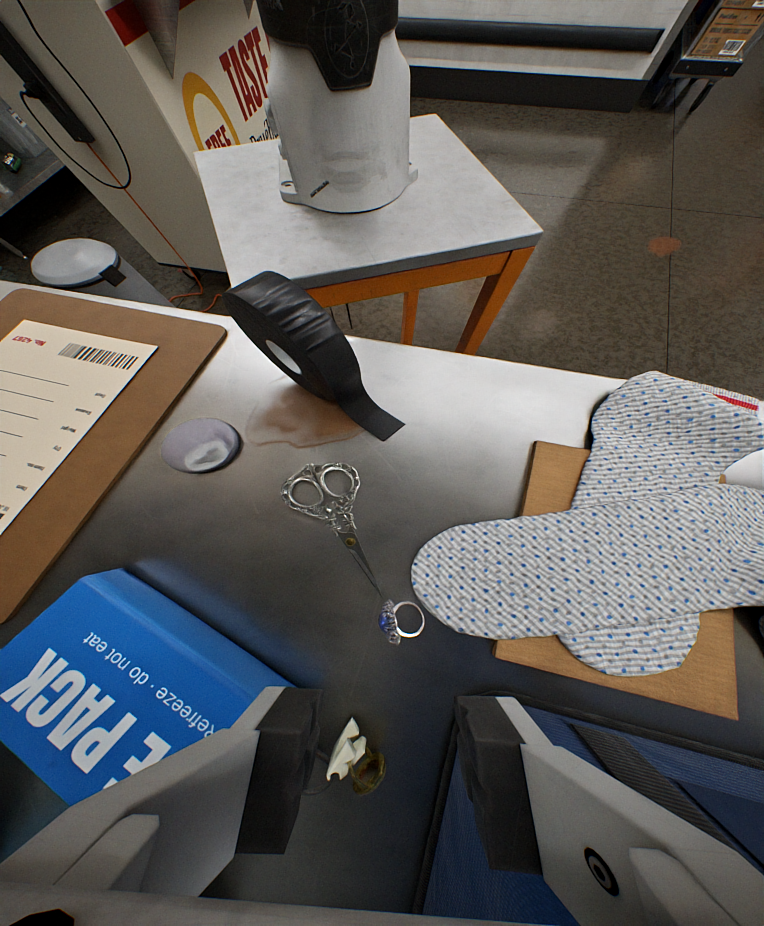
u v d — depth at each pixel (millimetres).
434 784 117
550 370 186
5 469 167
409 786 117
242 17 836
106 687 113
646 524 139
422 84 1967
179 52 722
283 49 199
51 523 156
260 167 324
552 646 129
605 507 142
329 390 142
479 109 1958
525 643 130
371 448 170
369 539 152
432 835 109
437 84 1952
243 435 175
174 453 165
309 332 110
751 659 129
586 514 141
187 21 716
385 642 135
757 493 149
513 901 69
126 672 115
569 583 131
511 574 137
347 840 112
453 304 1342
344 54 194
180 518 158
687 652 124
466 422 174
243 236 283
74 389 184
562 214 1551
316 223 287
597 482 151
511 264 307
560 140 1802
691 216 1520
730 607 126
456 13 1664
